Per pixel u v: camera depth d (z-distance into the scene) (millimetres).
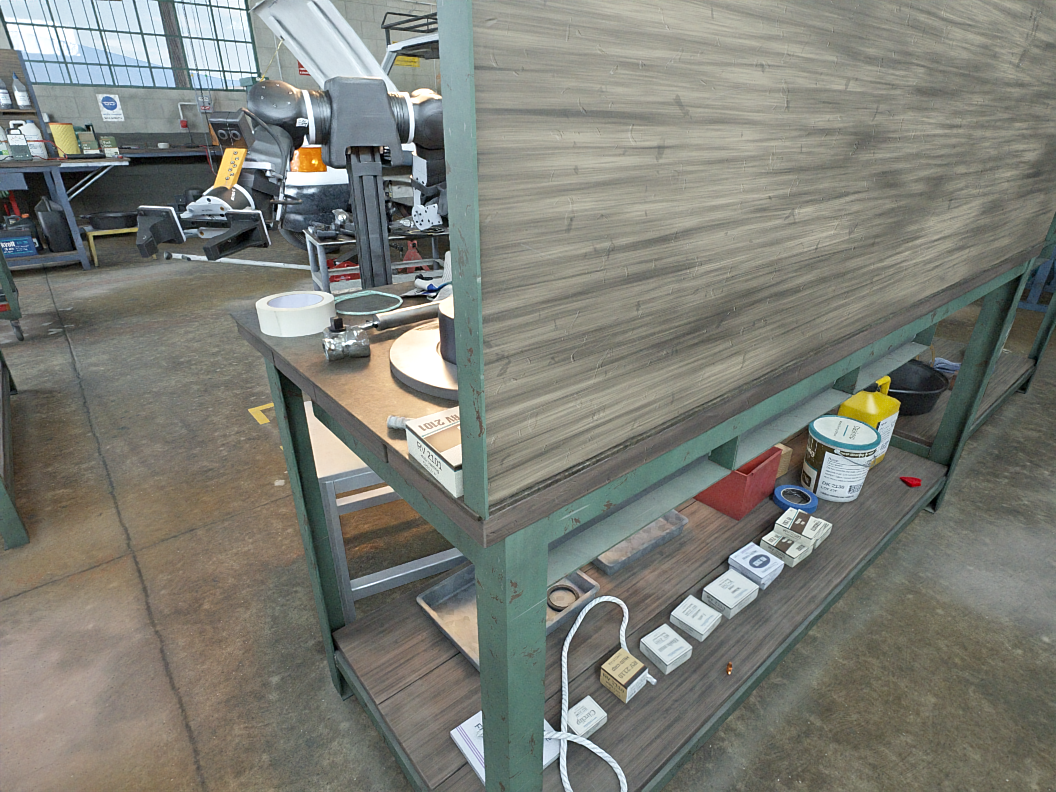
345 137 1127
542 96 365
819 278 720
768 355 699
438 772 976
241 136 778
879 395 1751
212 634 1434
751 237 584
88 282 4570
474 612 1292
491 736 642
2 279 3201
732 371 653
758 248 600
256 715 1239
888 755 1166
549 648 1208
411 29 5466
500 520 474
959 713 1250
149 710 1249
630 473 596
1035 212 1376
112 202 6607
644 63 412
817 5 525
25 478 2058
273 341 814
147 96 6495
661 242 492
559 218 409
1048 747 1183
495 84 341
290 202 921
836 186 667
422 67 8398
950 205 953
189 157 6938
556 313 439
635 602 1325
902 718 1239
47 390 2732
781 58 516
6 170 4425
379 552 1711
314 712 1246
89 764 1143
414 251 4904
